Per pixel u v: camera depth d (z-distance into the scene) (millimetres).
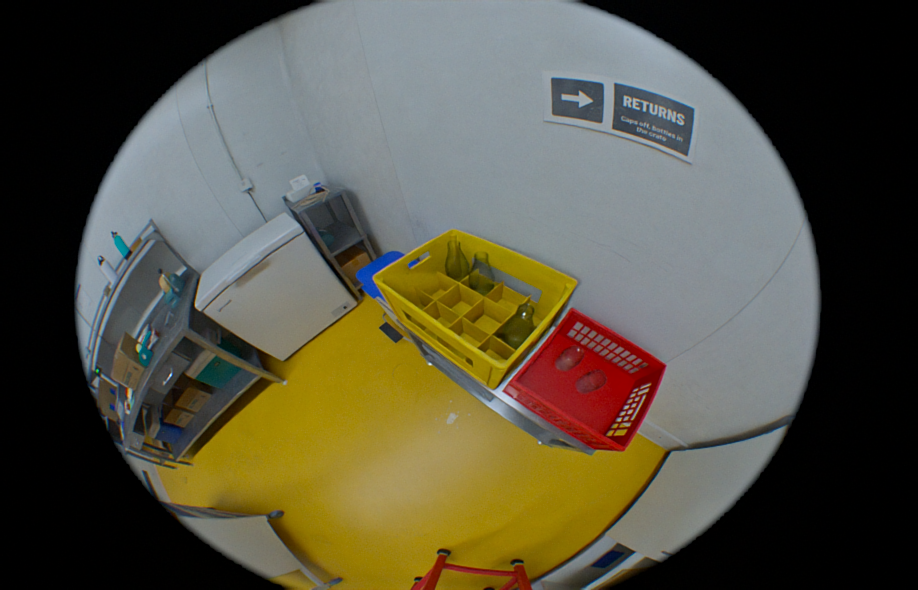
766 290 115
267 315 1056
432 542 508
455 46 194
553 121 285
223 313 817
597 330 541
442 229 868
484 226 693
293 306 1172
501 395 597
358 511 650
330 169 1141
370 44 223
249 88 362
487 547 458
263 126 695
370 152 754
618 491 547
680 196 218
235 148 667
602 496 559
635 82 98
